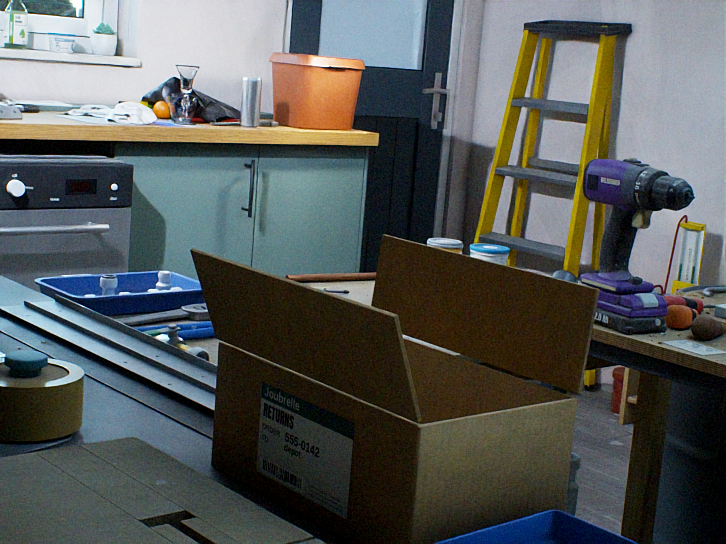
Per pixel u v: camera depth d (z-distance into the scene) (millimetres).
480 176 5043
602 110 4398
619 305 1758
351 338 882
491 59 4965
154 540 810
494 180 4691
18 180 3051
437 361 1090
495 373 1036
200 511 867
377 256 4886
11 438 1076
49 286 1953
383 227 4880
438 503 889
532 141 4742
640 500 2349
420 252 1115
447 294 1086
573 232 4378
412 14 4777
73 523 827
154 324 1912
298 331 938
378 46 4694
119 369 1341
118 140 3303
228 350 1044
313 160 3803
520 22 4839
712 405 2333
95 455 963
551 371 992
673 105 4324
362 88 4665
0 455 1047
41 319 1547
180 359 1413
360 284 2385
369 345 867
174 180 3487
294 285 913
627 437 4058
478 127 5038
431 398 1098
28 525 817
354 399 918
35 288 3138
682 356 1661
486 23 4976
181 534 824
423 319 1108
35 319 1544
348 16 4572
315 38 4477
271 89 4362
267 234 3738
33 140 3594
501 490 932
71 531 813
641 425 2338
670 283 4370
